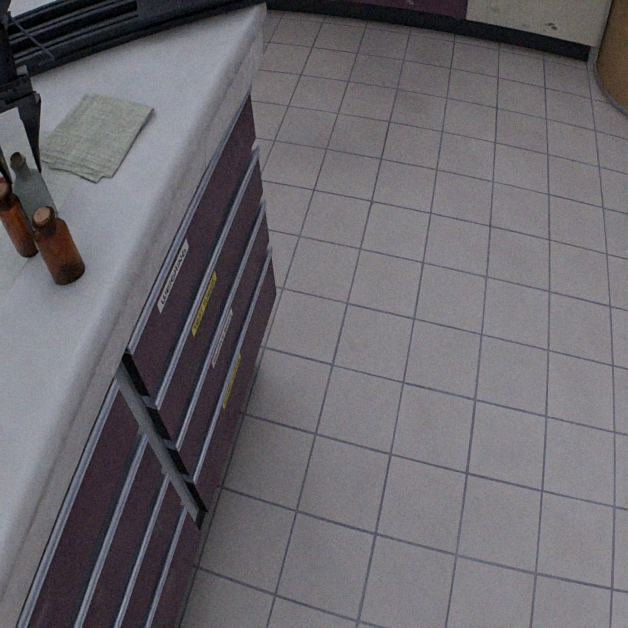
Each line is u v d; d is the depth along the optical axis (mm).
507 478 1397
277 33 2500
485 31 2368
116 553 774
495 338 1613
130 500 799
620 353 1551
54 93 839
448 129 2086
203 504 1131
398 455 1457
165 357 852
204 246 935
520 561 1287
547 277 1709
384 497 1402
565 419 1464
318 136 2106
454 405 1515
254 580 1317
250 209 1135
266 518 1395
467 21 2363
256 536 1373
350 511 1390
